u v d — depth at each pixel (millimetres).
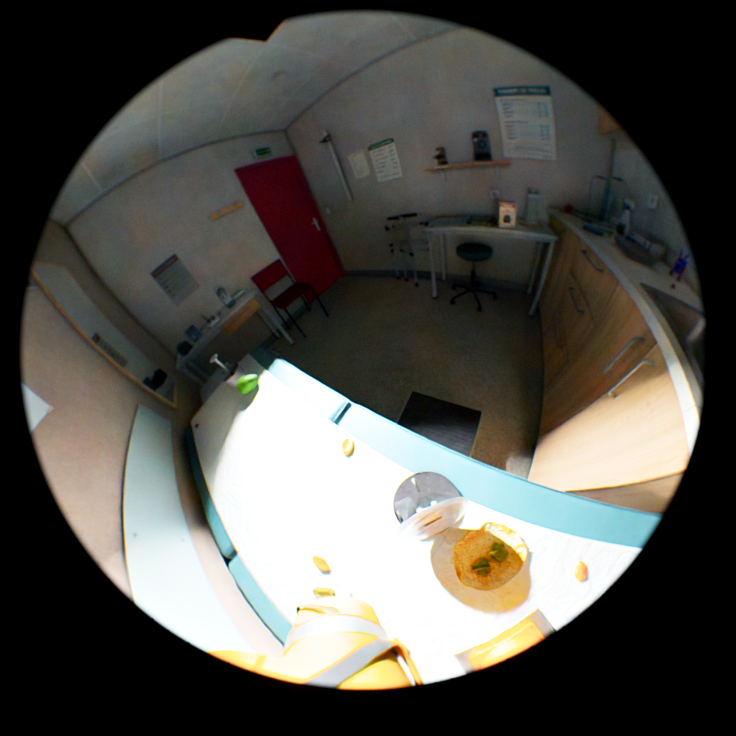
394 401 1167
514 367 1007
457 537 195
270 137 1125
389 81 500
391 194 1488
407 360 1362
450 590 124
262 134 1042
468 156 837
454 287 1760
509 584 91
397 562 191
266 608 119
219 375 1131
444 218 1381
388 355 1456
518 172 709
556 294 774
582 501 124
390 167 1244
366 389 1301
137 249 715
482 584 110
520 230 823
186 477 412
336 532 257
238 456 441
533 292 1348
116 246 541
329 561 212
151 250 827
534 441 675
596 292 353
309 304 2502
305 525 276
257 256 1709
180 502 288
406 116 757
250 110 592
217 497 349
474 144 676
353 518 273
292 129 1149
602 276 305
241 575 180
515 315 1284
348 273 2842
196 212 1021
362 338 1695
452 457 305
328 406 486
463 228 1068
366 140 1084
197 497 374
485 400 953
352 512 282
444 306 1648
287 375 628
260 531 272
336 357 1630
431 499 256
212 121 483
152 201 643
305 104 804
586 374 379
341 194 1749
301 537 257
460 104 496
